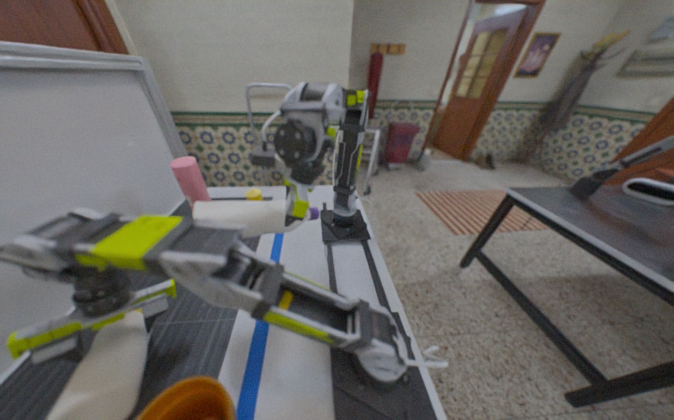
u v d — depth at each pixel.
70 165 0.495
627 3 2.227
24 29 1.096
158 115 0.766
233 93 1.523
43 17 1.080
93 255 0.220
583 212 0.919
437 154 3.675
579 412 0.852
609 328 1.144
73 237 0.233
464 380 0.935
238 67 1.428
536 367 0.983
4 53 0.373
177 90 1.488
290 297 0.308
